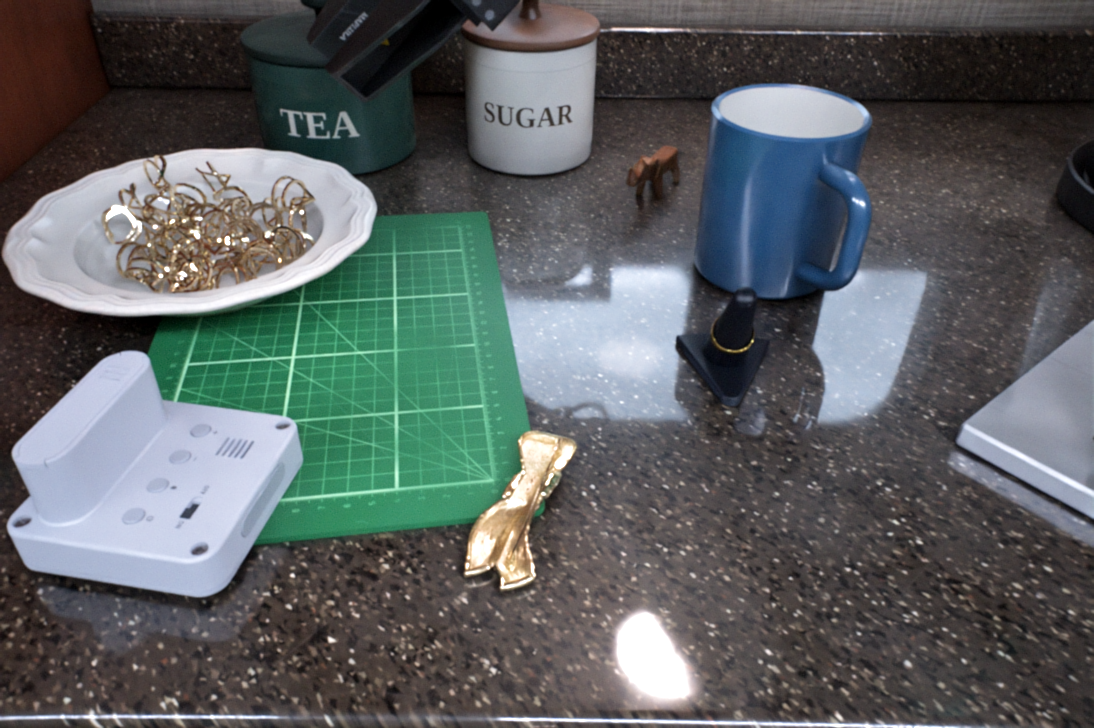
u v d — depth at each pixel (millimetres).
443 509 353
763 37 713
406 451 380
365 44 451
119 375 340
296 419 397
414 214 568
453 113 712
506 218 566
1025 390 407
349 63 454
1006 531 353
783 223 456
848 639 310
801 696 292
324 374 424
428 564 334
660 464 380
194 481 336
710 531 350
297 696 289
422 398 410
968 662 304
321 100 577
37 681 293
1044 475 366
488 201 585
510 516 349
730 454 387
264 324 458
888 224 565
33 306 473
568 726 285
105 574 318
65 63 680
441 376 424
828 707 289
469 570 326
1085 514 361
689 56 723
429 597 322
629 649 305
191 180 530
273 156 541
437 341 448
